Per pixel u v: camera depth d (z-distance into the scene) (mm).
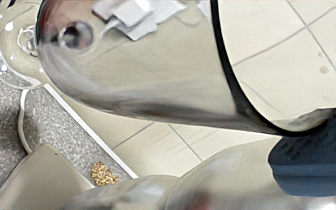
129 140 534
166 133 514
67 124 517
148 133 521
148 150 535
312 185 78
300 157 81
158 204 245
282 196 186
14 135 438
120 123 523
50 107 508
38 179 351
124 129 526
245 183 201
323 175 74
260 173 202
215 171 220
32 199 334
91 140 537
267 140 232
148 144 530
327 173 72
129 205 248
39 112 488
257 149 222
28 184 339
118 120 521
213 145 508
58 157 384
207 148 512
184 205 217
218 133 497
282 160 86
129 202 251
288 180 84
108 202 258
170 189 256
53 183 362
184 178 243
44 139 472
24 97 472
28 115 471
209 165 229
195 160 526
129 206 247
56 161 380
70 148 499
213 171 221
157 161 541
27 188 336
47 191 352
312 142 83
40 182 351
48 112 500
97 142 543
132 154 545
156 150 532
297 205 180
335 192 74
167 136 516
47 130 484
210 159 238
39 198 341
